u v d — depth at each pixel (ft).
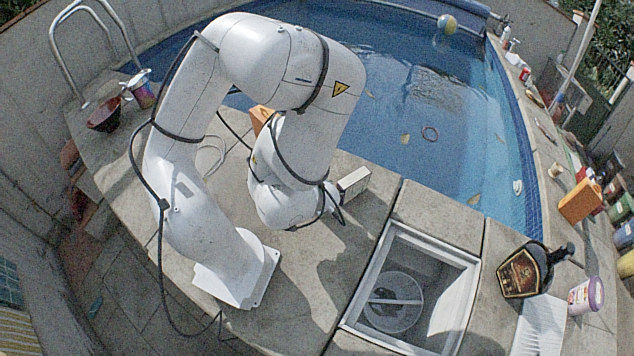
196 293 1.318
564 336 0.824
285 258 1.498
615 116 3.974
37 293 1.753
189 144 0.912
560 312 0.963
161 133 0.803
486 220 1.665
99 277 3.674
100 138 2.284
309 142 0.875
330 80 0.681
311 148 0.890
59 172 3.698
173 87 0.745
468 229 1.599
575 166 3.955
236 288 1.144
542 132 2.464
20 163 2.266
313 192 1.259
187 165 0.853
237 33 0.548
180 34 5.325
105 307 3.272
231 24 0.584
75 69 3.172
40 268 2.391
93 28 3.063
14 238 1.855
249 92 0.580
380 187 1.842
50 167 3.346
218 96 0.879
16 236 1.972
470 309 1.221
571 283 1.119
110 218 4.279
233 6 6.366
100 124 2.005
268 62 0.497
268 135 1.021
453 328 1.195
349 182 1.582
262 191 1.167
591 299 0.704
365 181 1.684
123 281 3.749
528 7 4.942
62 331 1.765
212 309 1.264
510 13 5.832
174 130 0.825
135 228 1.574
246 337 1.174
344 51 0.665
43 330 1.268
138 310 3.429
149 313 3.440
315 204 1.257
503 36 5.054
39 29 1.538
